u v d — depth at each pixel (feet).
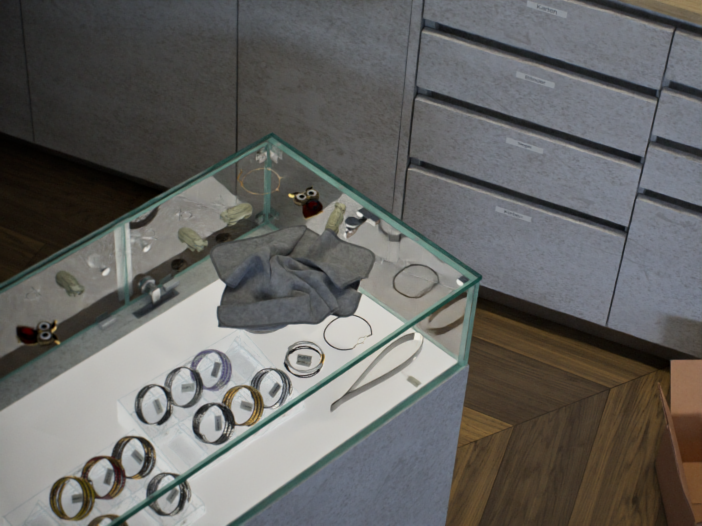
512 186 11.386
